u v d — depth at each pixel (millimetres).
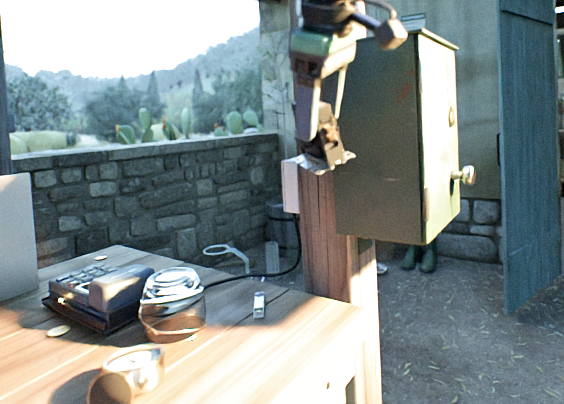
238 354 447
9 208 627
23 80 27972
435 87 497
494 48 2831
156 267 732
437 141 502
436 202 494
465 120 2977
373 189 492
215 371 418
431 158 478
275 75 3954
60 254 2249
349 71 499
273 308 552
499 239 2925
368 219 498
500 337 2016
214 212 3231
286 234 3264
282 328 498
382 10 3282
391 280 2773
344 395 553
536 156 2407
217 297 595
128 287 531
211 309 558
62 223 2244
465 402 1578
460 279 2731
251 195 3625
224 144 3323
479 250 2986
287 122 3911
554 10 2540
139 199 2672
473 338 2017
